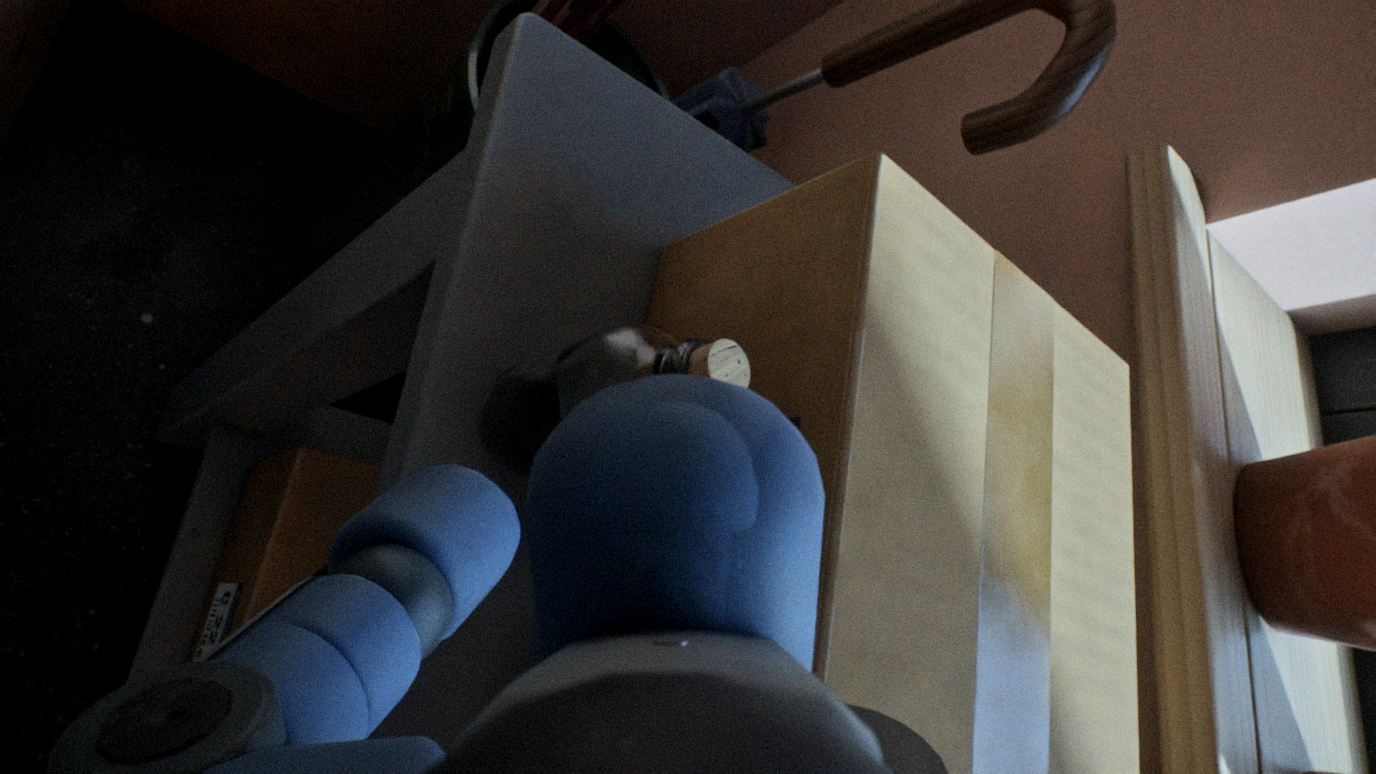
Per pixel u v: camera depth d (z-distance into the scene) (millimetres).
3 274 807
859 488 224
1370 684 484
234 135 971
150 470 857
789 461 63
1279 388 492
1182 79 498
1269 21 470
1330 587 364
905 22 453
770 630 62
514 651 268
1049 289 520
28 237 825
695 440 59
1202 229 451
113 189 881
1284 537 378
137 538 839
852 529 219
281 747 87
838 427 228
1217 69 484
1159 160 439
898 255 257
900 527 232
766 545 59
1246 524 393
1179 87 498
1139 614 422
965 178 601
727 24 829
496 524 140
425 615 120
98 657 801
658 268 337
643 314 330
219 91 969
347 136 1061
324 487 640
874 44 468
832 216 266
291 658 100
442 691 251
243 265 951
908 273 259
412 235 398
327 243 936
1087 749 277
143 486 850
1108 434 334
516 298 293
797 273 268
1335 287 503
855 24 758
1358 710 477
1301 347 544
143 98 915
